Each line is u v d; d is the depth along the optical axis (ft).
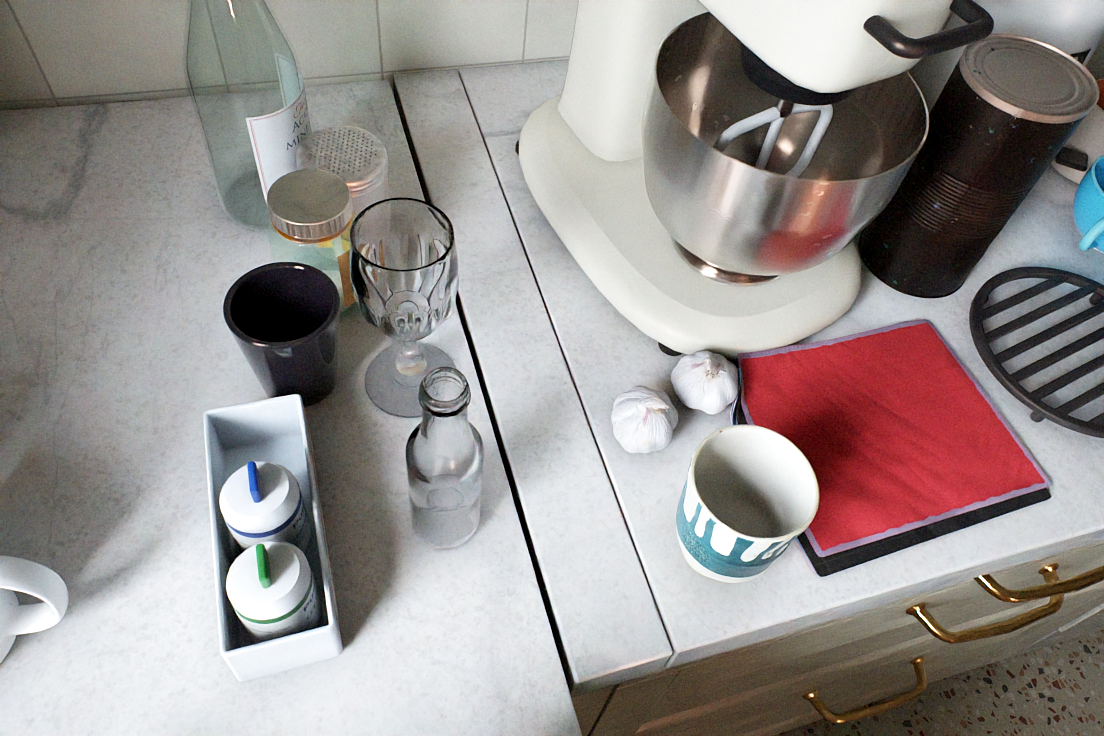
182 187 2.439
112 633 1.696
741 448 1.822
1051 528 2.093
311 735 1.627
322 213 1.966
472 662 1.741
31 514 1.822
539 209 2.558
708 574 1.821
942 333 2.440
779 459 1.798
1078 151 2.812
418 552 1.868
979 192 2.197
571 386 2.181
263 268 1.921
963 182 2.195
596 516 1.968
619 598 1.858
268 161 2.178
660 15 2.212
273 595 1.534
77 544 1.794
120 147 2.506
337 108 2.723
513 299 2.334
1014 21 2.374
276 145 2.155
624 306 2.271
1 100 2.556
